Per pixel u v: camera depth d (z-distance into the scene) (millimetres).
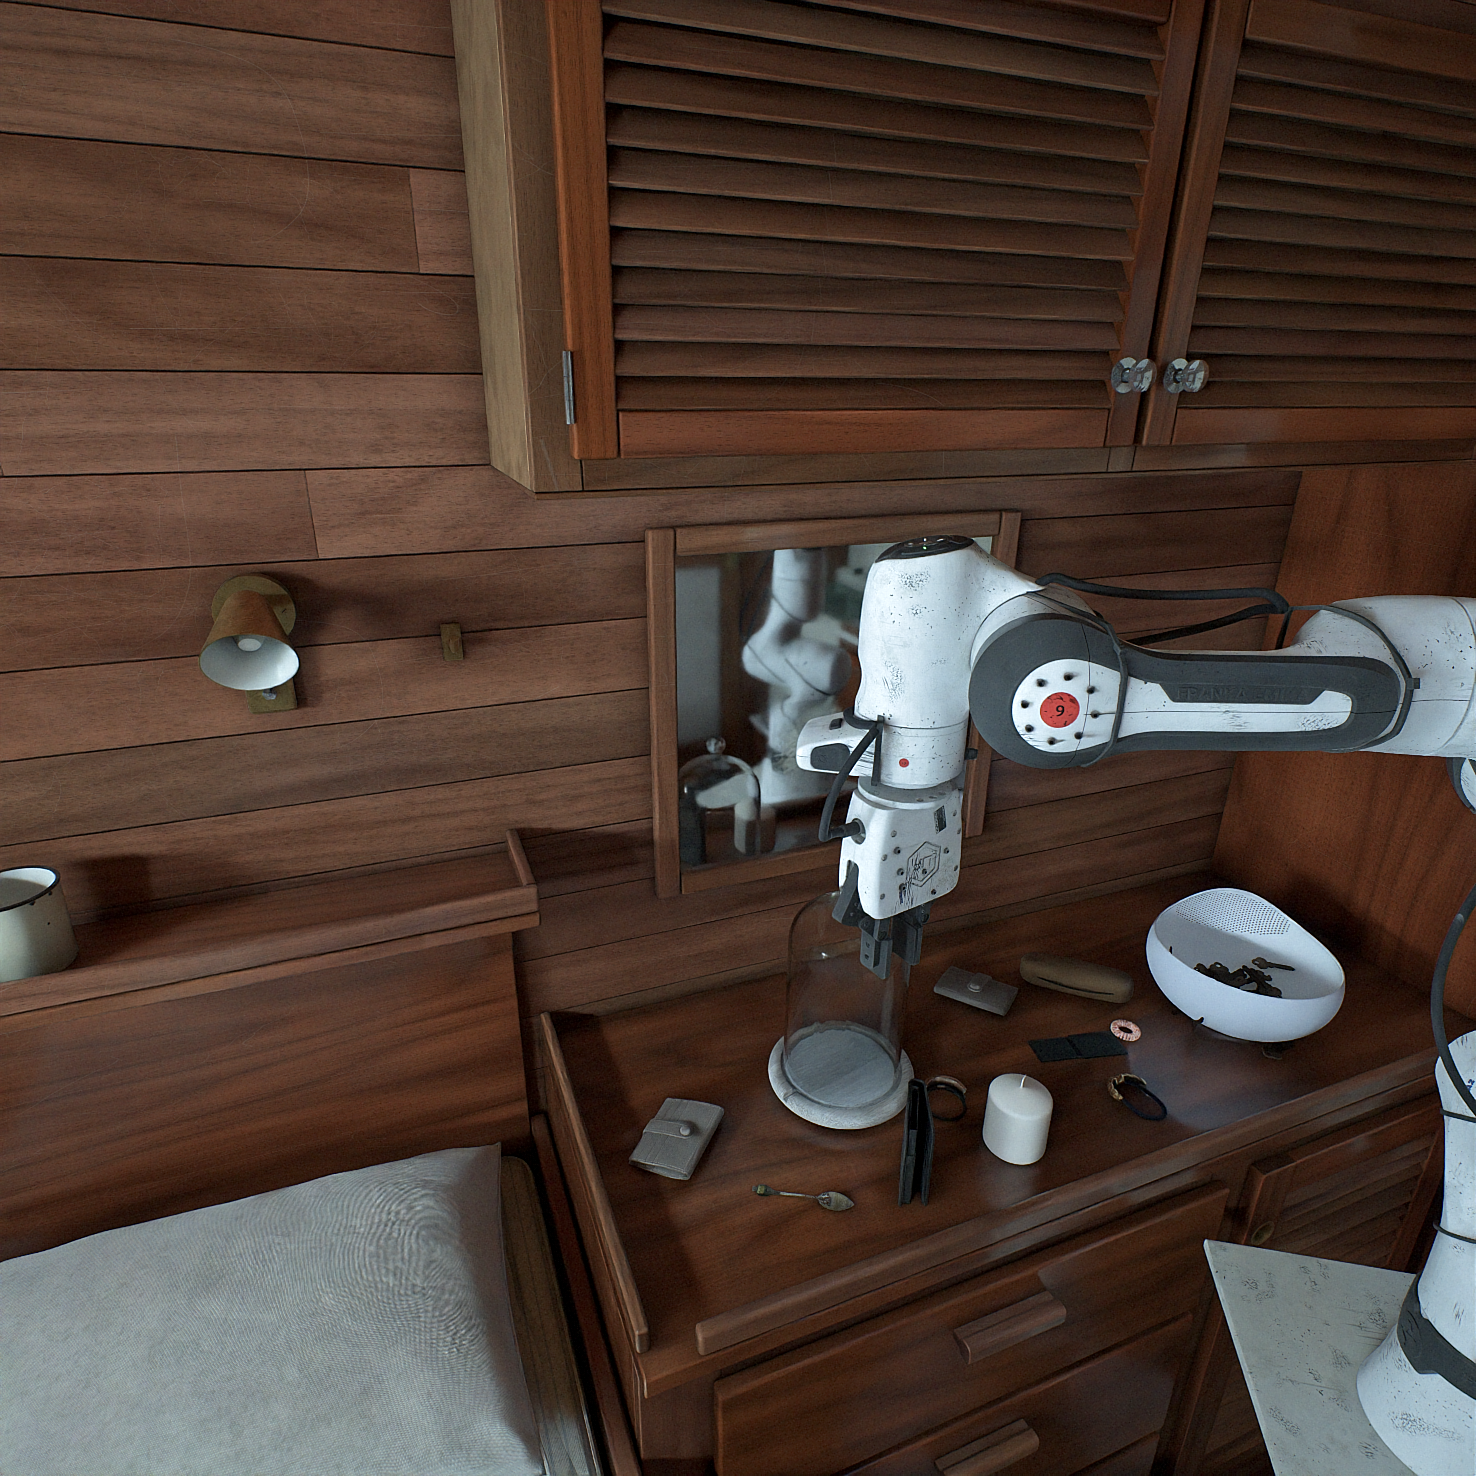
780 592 1110
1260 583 1429
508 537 979
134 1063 1007
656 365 709
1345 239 914
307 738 974
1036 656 554
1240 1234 1127
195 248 795
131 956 897
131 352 803
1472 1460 786
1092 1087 1124
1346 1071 1153
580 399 694
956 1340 942
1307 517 1376
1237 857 1573
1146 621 1367
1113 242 824
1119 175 805
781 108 679
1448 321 1012
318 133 798
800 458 799
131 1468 761
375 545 932
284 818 995
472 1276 951
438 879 1039
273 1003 1043
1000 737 583
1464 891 1238
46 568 836
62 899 870
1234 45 793
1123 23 764
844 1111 1049
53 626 853
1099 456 917
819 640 1154
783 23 660
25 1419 792
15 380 781
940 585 632
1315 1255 1230
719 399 737
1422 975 1305
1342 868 1397
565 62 615
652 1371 799
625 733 1111
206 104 764
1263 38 802
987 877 1432
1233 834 1574
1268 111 830
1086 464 915
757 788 1198
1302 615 1404
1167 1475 1307
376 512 922
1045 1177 996
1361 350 974
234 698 933
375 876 1044
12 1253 1031
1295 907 1481
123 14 726
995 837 1407
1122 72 771
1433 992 675
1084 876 1516
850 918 738
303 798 995
